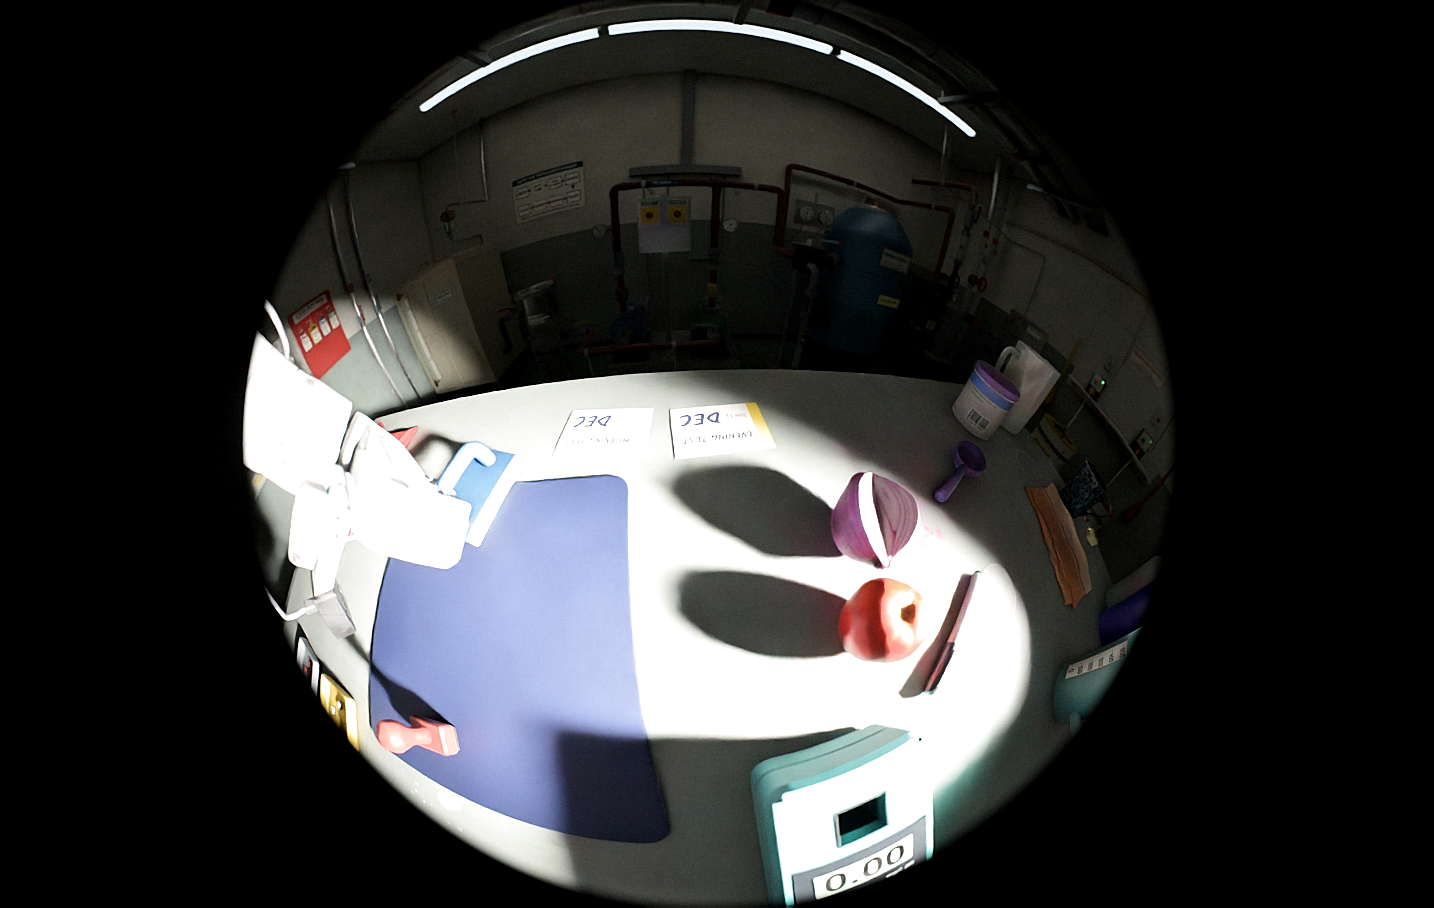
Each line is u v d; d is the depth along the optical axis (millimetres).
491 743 62
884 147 993
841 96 664
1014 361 284
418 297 962
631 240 1666
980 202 861
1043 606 108
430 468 230
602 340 2275
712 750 95
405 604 111
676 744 97
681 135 1062
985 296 1372
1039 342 932
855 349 1730
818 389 358
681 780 77
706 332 1738
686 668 137
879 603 119
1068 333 629
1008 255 942
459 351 1378
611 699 114
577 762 74
